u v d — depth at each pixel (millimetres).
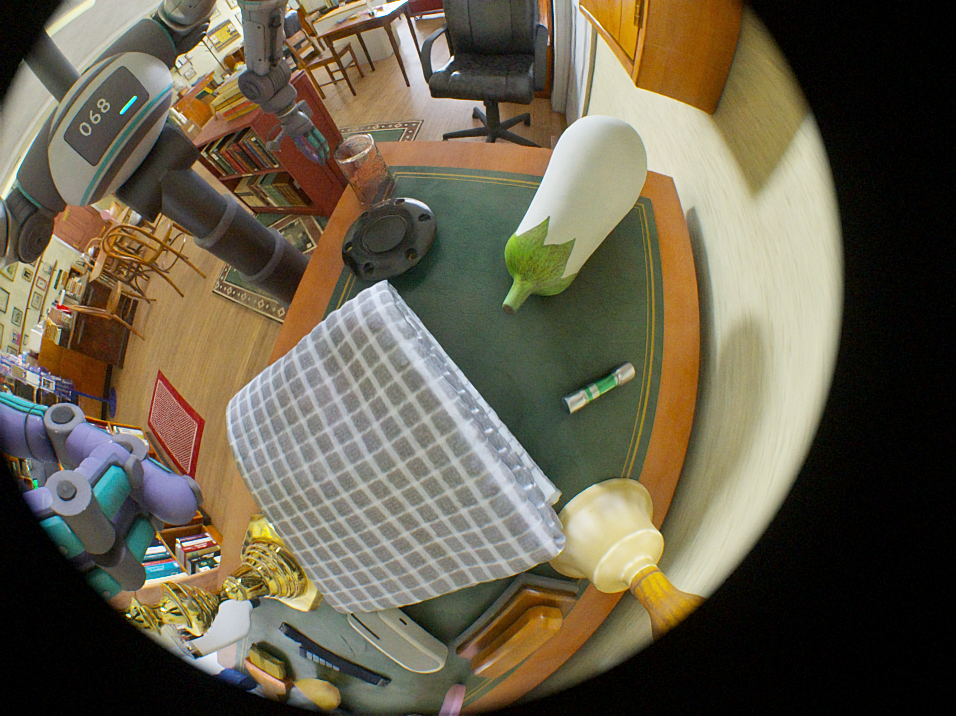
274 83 282
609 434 125
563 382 150
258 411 130
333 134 1441
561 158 152
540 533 65
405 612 96
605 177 131
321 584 80
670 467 94
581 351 154
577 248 141
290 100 321
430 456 97
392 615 88
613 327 152
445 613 90
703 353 128
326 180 1489
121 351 1868
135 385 1647
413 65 2311
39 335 942
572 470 123
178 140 281
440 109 1790
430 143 279
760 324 65
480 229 215
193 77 3922
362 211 262
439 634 78
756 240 74
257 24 181
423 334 141
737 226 97
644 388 127
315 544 92
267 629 85
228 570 129
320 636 84
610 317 156
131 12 1446
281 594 96
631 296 155
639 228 172
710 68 71
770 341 53
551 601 65
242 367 1339
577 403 131
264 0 151
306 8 4619
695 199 159
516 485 80
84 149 125
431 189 248
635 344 142
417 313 201
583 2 208
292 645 73
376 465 103
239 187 1638
